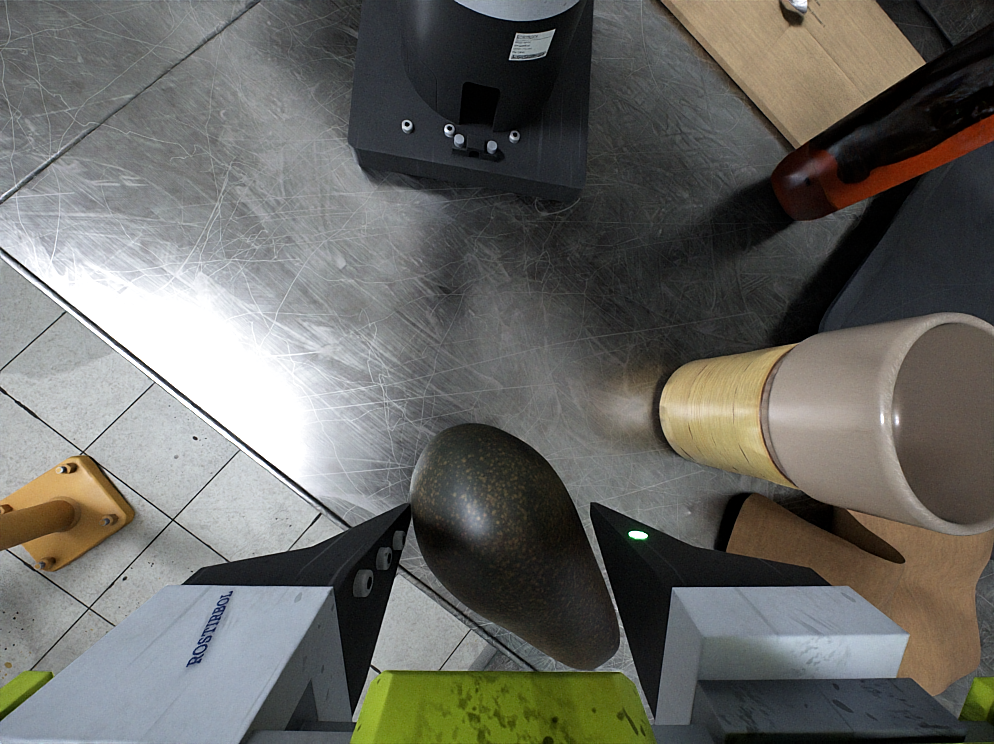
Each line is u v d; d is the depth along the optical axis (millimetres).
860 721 54
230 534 946
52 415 885
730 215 242
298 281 189
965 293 277
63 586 871
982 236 284
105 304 172
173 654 56
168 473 927
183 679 52
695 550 87
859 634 58
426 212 203
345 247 194
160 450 926
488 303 207
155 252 177
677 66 241
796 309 248
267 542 962
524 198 215
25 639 850
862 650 59
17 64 170
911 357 143
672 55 240
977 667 264
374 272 196
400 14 162
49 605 863
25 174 168
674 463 224
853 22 268
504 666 972
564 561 111
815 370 129
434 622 1031
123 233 175
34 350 885
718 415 173
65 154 172
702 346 232
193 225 181
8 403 869
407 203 202
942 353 133
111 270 173
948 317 113
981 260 282
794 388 134
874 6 273
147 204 177
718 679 60
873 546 196
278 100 192
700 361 212
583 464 213
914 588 247
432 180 205
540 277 214
